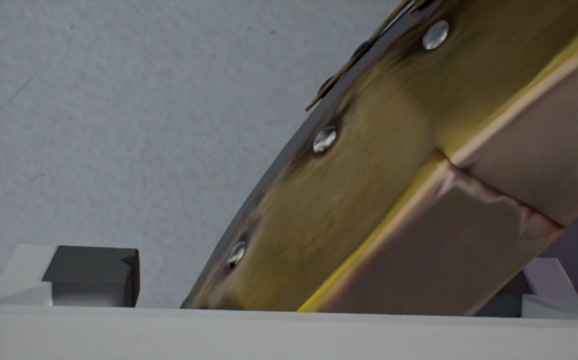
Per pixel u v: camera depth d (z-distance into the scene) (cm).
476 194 15.1
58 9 28.6
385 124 16.3
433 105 15.7
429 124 15.5
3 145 29.7
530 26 15.4
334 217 16.1
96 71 29.3
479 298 15.6
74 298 17.0
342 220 16.0
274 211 17.2
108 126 29.9
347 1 29.6
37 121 29.6
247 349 12.5
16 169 30.0
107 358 12.3
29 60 29.0
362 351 12.5
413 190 15.1
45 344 12.5
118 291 17.0
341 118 17.2
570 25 14.9
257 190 19.1
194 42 29.4
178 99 29.9
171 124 30.1
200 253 31.6
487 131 14.9
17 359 12.2
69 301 17.0
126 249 18.2
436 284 15.5
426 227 15.2
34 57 28.9
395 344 12.7
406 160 15.5
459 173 14.9
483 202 15.1
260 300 16.4
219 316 13.3
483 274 15.5
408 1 19.6
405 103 16.2
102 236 31.0
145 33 29.1
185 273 31.8
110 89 29.5
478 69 15.6
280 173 17.7
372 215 15.5
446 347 12.7
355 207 15.9
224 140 30.5
